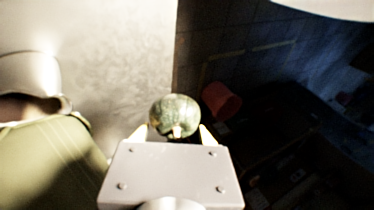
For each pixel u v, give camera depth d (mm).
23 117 225
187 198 156
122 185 158
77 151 261
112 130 420
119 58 317
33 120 223
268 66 2293
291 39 2162
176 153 198
